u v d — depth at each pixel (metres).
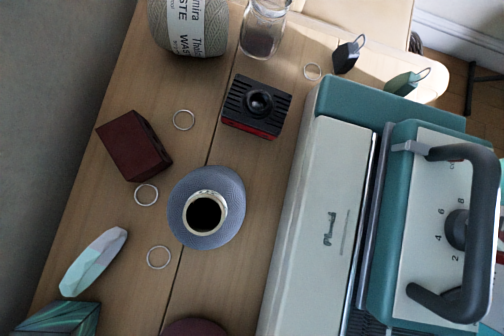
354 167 0.264
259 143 0.330
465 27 1.123
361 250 0.274
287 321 0.234
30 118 0.229
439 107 1.253
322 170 0.257
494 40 1.152
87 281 0.250
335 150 0.263
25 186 0.244
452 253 0.231
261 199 0.321
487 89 1.319
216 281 0.300
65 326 0.227
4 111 0.202
